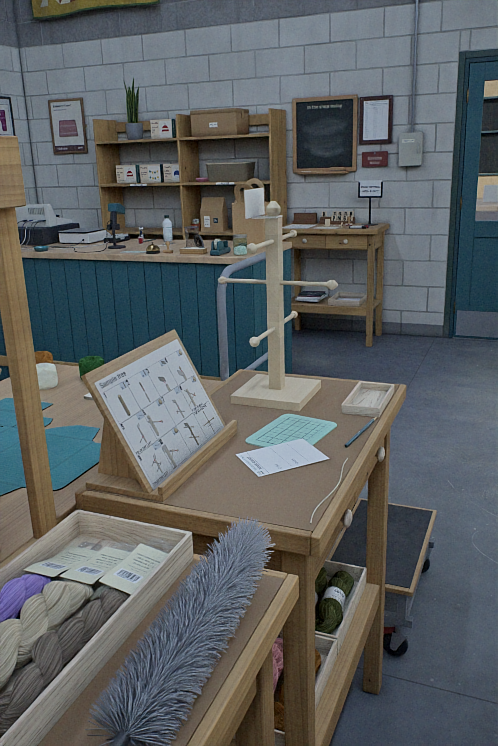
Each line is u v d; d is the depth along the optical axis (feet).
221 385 5.660
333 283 4.911
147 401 4.093
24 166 20.885
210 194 19.244
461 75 15.936
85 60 19.511
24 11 19.799
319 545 3.391
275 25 17.213
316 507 3.653
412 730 5.861
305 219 18.157
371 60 16.591
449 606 7.426
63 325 14.252
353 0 16.351
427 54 16.080
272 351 5.232
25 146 20.848
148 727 2.119
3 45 19.656
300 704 3.870
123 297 13.469
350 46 16.681
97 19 19.004
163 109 19.034
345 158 17.480
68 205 21.176
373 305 17.381
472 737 5.771
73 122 20.207
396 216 17.450
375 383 5.365
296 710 3.895
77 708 2.379
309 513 3.609
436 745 5.706
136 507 3.779
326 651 5.065
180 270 12.798
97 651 2.518
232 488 3.908
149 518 3.766
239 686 2.484
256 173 18.544
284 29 17.160
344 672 4.925
